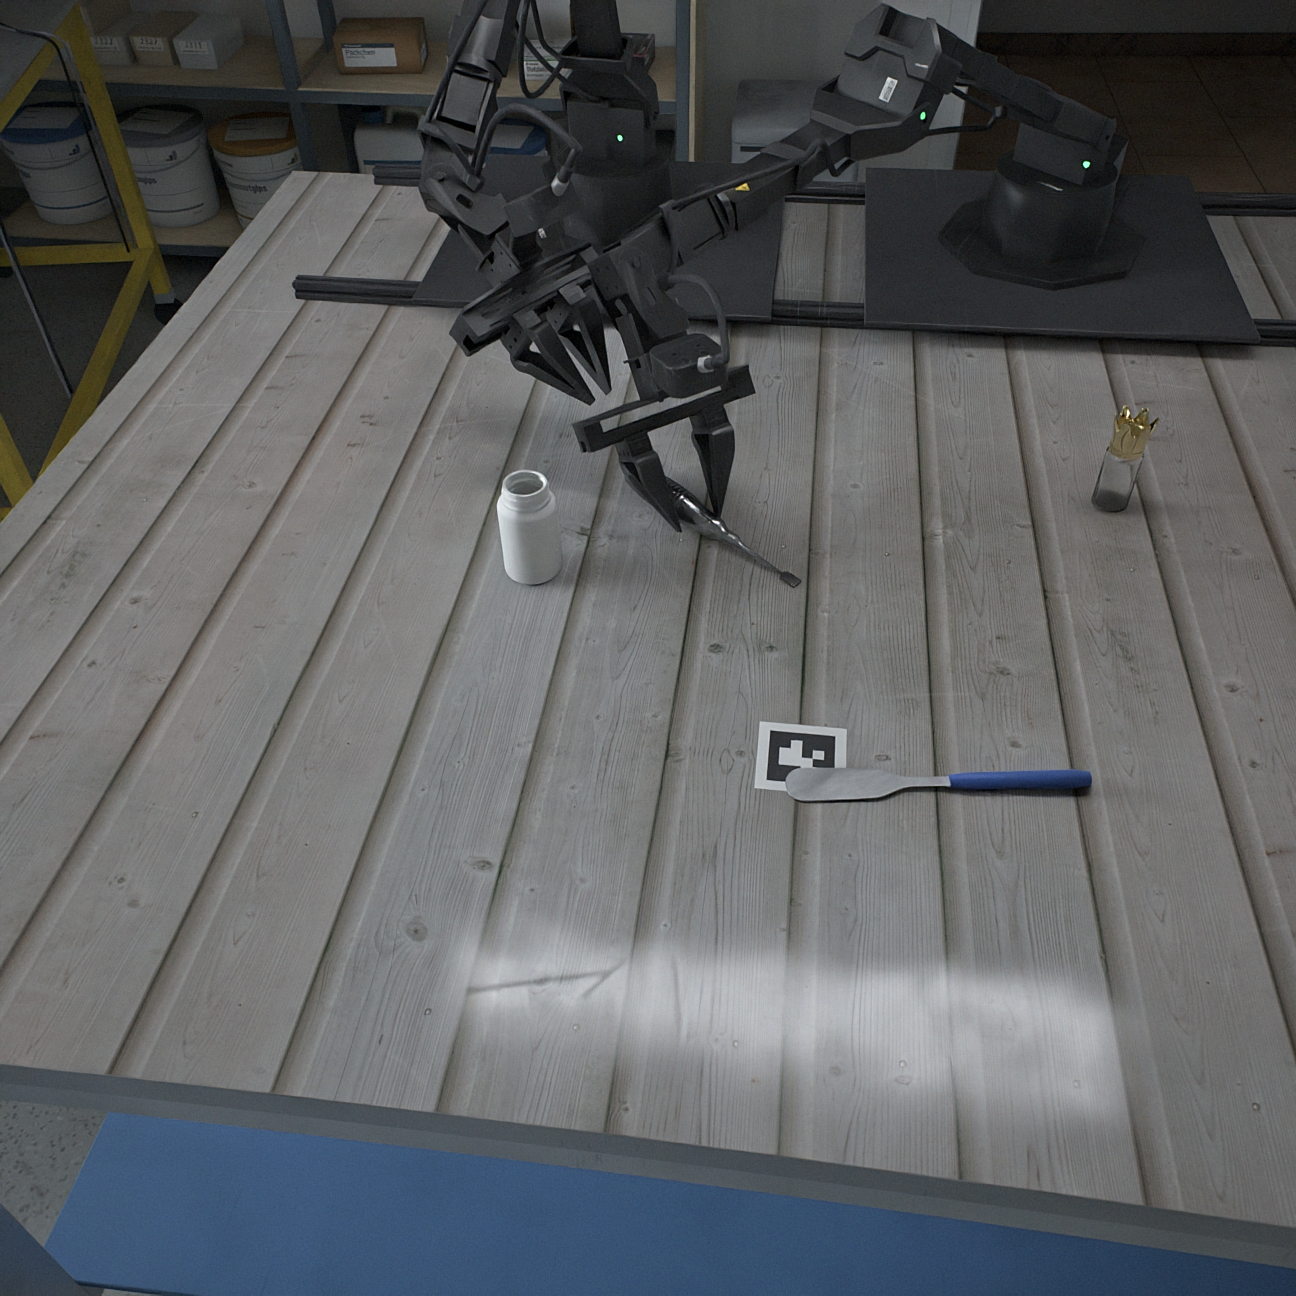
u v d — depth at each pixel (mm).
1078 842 782
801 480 1071
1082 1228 672
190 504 1060
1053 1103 658
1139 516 1024
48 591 979
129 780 833
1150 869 766
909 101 1015
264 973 723
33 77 2232
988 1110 655
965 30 2804
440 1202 1208
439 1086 670
